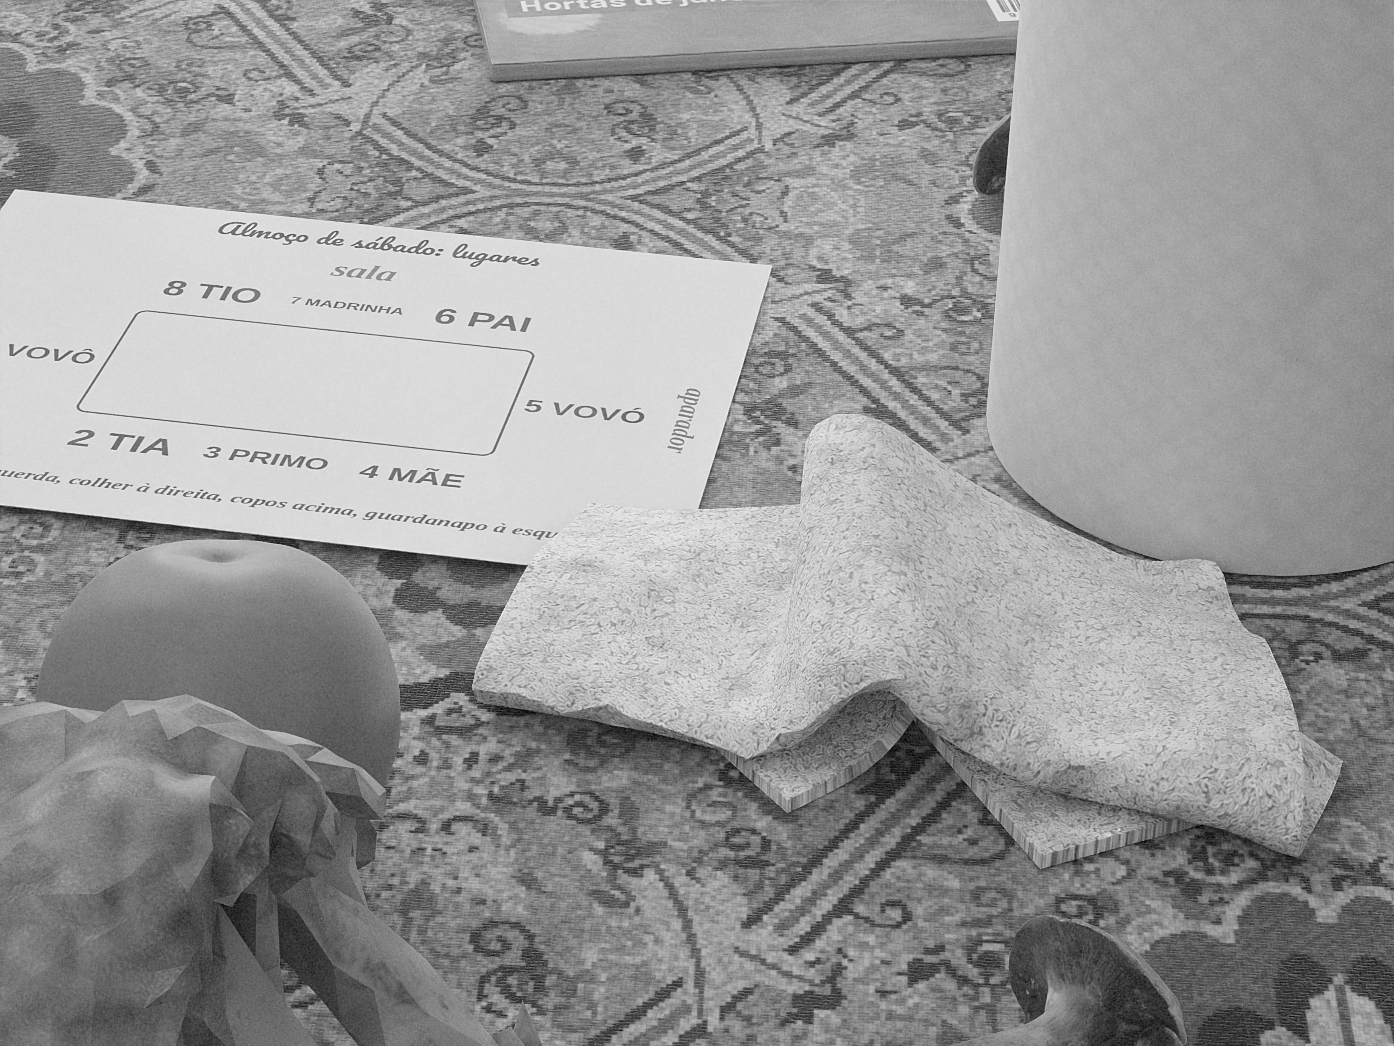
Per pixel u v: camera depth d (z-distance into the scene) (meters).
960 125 0.901
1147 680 0.655
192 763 0.431
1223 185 0.662
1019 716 0.637
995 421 0.752
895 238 0.845
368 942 0.469
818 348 0.796
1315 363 0.682
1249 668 0.661
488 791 0.646
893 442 0.685
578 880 0.624
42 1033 0.398
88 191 0.858
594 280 0.819
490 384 0.777
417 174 0.870
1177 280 0.679
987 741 0.633
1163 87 0.658
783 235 0.845
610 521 0.715
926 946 0.609
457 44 0.939
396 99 0.908
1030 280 0.715
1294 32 0.639
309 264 0.824
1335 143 0.652
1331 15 0.635
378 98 0.908
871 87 0.921
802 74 0.927
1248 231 0.666
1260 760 0.630
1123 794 0.632
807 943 0.609
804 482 0.680
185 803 0.417
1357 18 0.636
